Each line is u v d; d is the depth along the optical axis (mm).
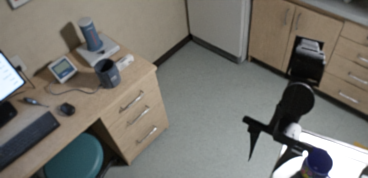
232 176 1831
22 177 1159
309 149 563
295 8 1825
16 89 1405
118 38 2055
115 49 1676
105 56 1645
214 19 2327
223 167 1882
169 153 1993
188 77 2498
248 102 2249
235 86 2378
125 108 1519
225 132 2075
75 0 1616
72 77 1581
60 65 1560
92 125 1978
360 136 1929
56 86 1542
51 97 1486
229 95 2317
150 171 1906
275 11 1953
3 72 1320
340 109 2112
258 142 1990
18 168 1192
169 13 2385
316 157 908
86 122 1348
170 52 2669
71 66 1578
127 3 1960
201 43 2725
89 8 1725
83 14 1711
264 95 2283
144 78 1548
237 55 2418
